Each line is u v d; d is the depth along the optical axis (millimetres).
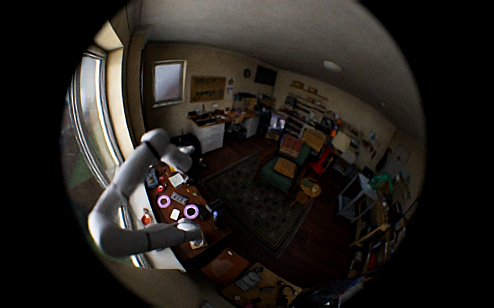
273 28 759
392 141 1456
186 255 467
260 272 611
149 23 398
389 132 1551
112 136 608
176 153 355
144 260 258
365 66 533
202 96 2477
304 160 2093
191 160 434
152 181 811
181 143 2185
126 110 775
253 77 3284
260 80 3546
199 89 2322
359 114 2337
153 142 255
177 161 363
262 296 391
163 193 816
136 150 219
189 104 2367
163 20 459
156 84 1701
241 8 464
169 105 2024
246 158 2828
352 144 2443
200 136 2460
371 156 2254
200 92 2383
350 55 566
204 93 2377
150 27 478
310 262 945
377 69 389
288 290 422
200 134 2432
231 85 2908
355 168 2570
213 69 2285
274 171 1965
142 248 124
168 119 2161
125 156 830
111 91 459
